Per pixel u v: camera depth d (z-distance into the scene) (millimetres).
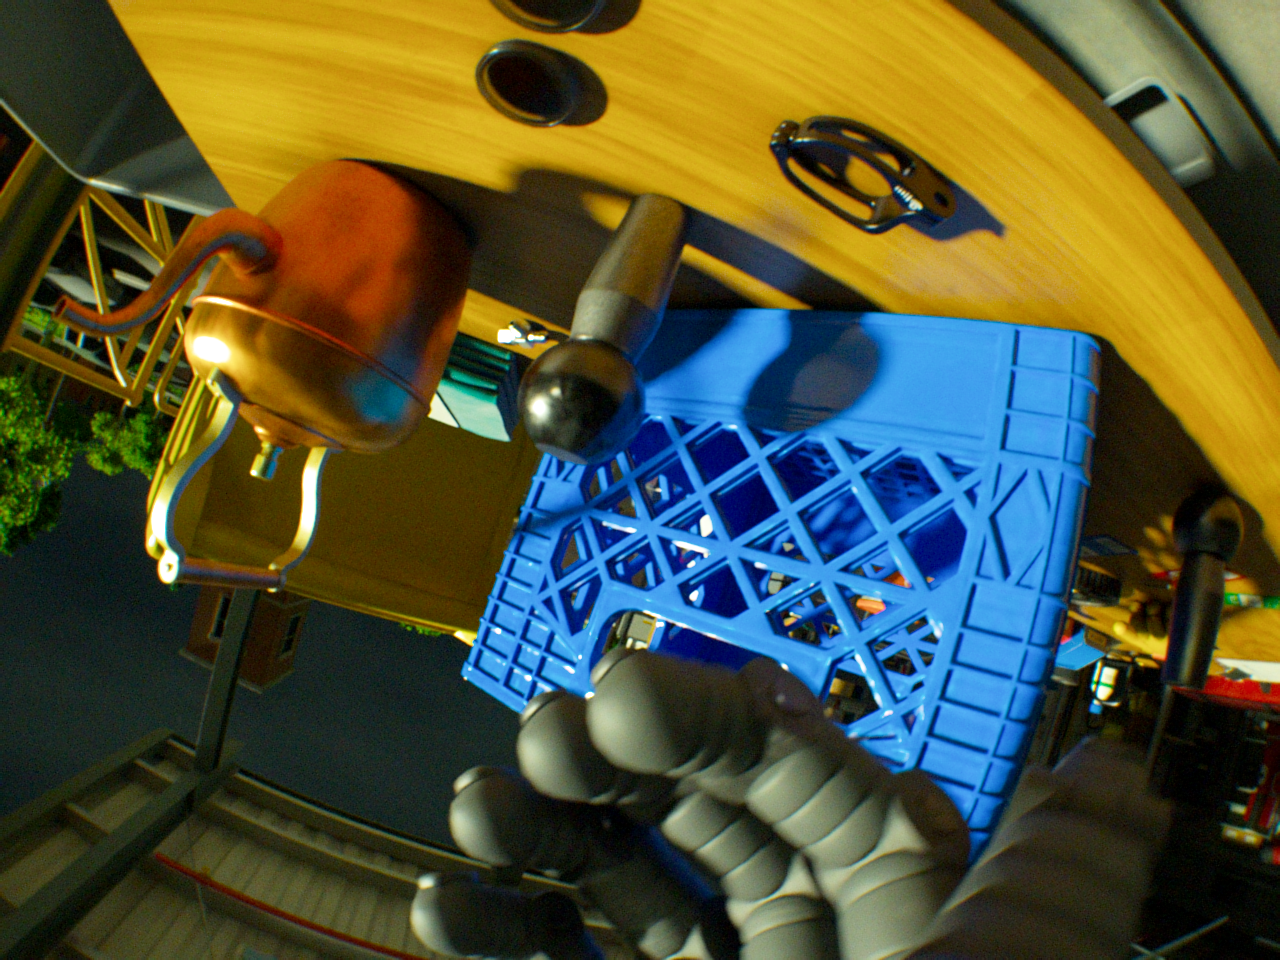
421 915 64
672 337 359
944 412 250
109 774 2632
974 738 200
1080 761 54
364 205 284
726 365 329
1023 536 215
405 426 344
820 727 66
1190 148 469
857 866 60
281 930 2416
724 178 238
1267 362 163
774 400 304
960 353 253
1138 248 162
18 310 864
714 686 64
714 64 174
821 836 61
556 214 310
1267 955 2966
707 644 618
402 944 2898
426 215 312
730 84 182
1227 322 162
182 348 1735
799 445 294
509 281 418
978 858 184
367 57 205
